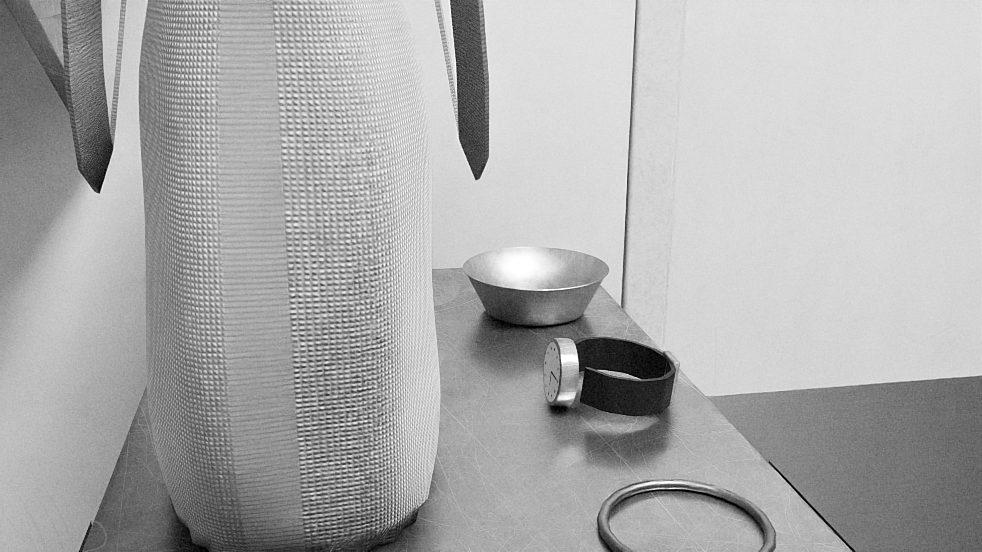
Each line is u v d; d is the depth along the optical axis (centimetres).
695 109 77.0
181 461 33.8
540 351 55.0
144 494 39.9
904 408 89.0
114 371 69.4
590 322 59.6
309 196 30.4
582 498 39.6
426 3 65.6
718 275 81.7
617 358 51.0
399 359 33.7
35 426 69.6
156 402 35.1
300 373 31.9
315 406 32.5
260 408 32.0
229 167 30.2
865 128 80.1
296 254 30.7
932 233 84.2
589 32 68.1
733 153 78.7
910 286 85.4
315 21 29.8
